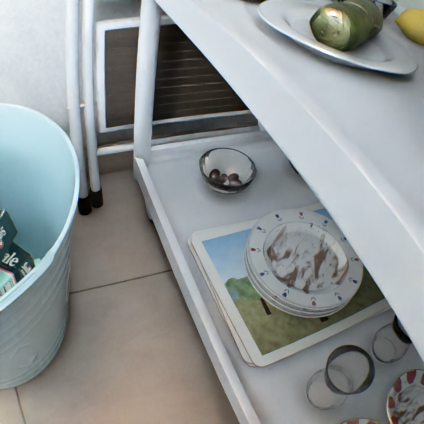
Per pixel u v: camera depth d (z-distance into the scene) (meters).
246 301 0.525
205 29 0.316
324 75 0.303
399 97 0.306
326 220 0.592
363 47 0.355
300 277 0.527
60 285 0.431
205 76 0.670
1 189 0.589
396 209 0.171
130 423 0.511
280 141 0.250
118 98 0.632
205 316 0.492
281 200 0.683
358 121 0.261
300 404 0.446
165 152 0.707
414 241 0.160
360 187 0.189
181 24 0.364
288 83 0.235
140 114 0.607
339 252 0.560
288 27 0.324
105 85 0.607
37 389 0.515
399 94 0.310
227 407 0.552
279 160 0.757
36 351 0.445
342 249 0.560
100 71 0.590
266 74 0.247
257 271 0.512
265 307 0.522
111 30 0.549
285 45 0.334
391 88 0.315
